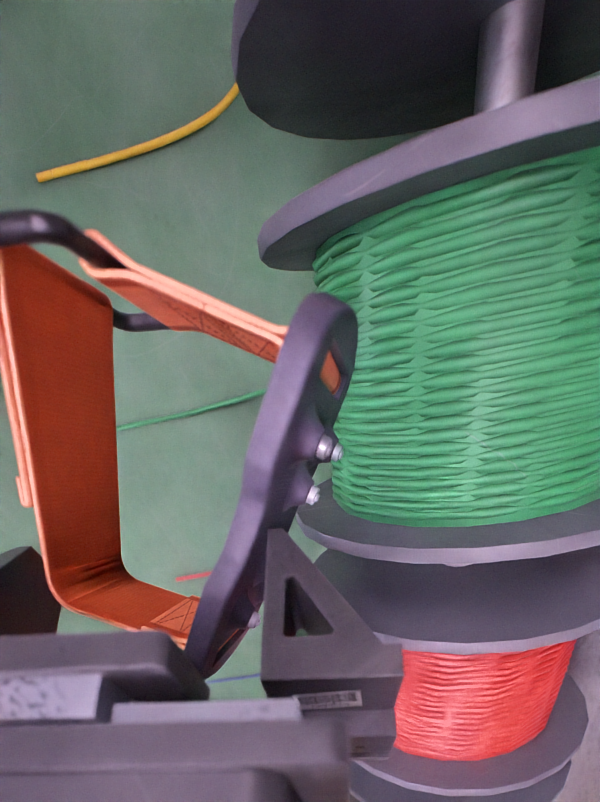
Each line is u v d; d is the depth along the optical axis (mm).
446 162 98
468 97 171
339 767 66
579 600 186
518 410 138
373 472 171
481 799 272
